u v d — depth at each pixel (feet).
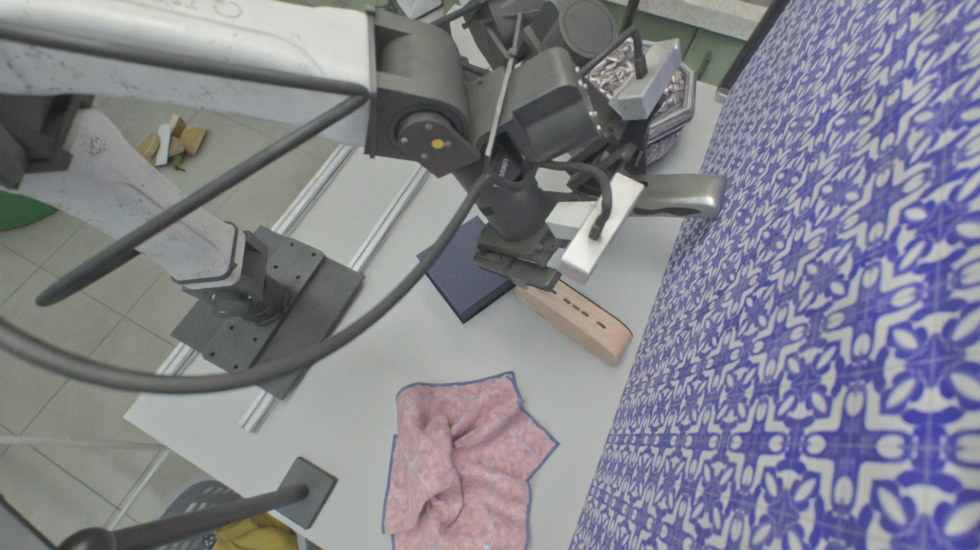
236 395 1.773
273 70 0.601
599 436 1.684
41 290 4.848
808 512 0.539
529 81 0.861
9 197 4.823
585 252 0.944
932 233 0.541
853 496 0.486
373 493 1.612
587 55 1.148
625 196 0.996
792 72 1.406
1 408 4.302
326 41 0.704
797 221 0.912
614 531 1.162
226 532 3.229
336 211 2.150
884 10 0.948
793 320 0.762
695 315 1.290
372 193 2.193
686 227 1.940
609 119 1.401
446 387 1.760
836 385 0.588
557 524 1.560
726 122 2.095
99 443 2.981
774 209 1.059
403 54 0.775
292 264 1.895
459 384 1.746
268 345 1.774
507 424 1.646
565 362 1.810
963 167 0.539
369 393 1.768
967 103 0.580
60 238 5.136
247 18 0.660
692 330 1.258
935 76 0.672
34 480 4.017
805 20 1.525
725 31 2.377
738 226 1.263
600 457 1.647
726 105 2.291
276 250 1.963
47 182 0.811
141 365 4.466
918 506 0.412
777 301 0.847
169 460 4.073
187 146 5.536
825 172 0.886
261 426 1.720
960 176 0.537
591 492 1.555
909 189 0.617
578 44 1.141
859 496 0.479
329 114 0.663
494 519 1.493
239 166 0.638
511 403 1.694
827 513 0.510
